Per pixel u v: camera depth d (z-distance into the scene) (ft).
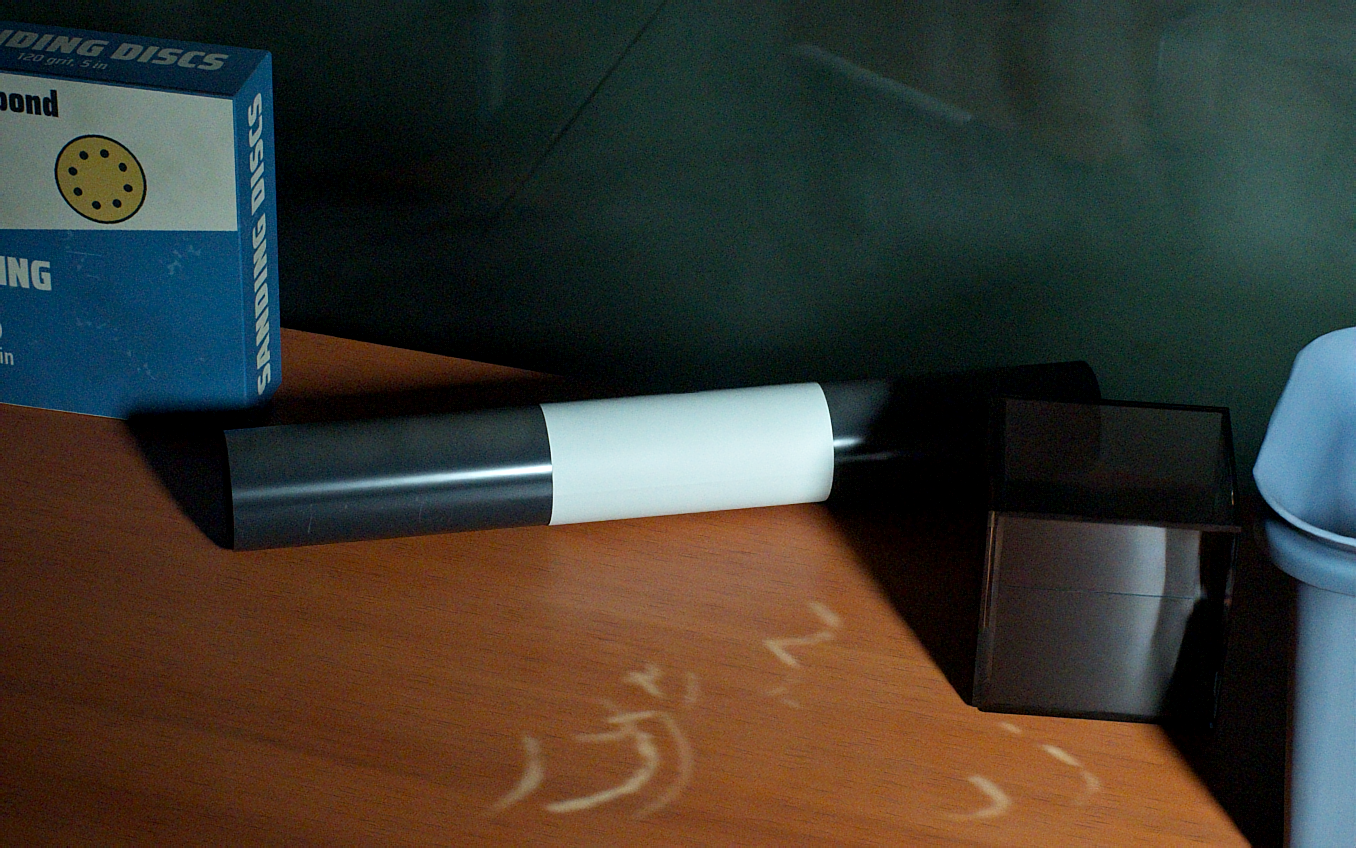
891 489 4.078
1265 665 3.838
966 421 4.057
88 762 3.614
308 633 3.835
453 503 3.944
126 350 4.172
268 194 4.153
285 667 3.776
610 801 3.583
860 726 3.713
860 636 3.863
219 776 3.600
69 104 4.025
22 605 3.865
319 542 3.954
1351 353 3.528
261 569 3.944
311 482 3.903
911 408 4.050
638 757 3.652
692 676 3.785
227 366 4.154
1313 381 3.470
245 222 4.075
